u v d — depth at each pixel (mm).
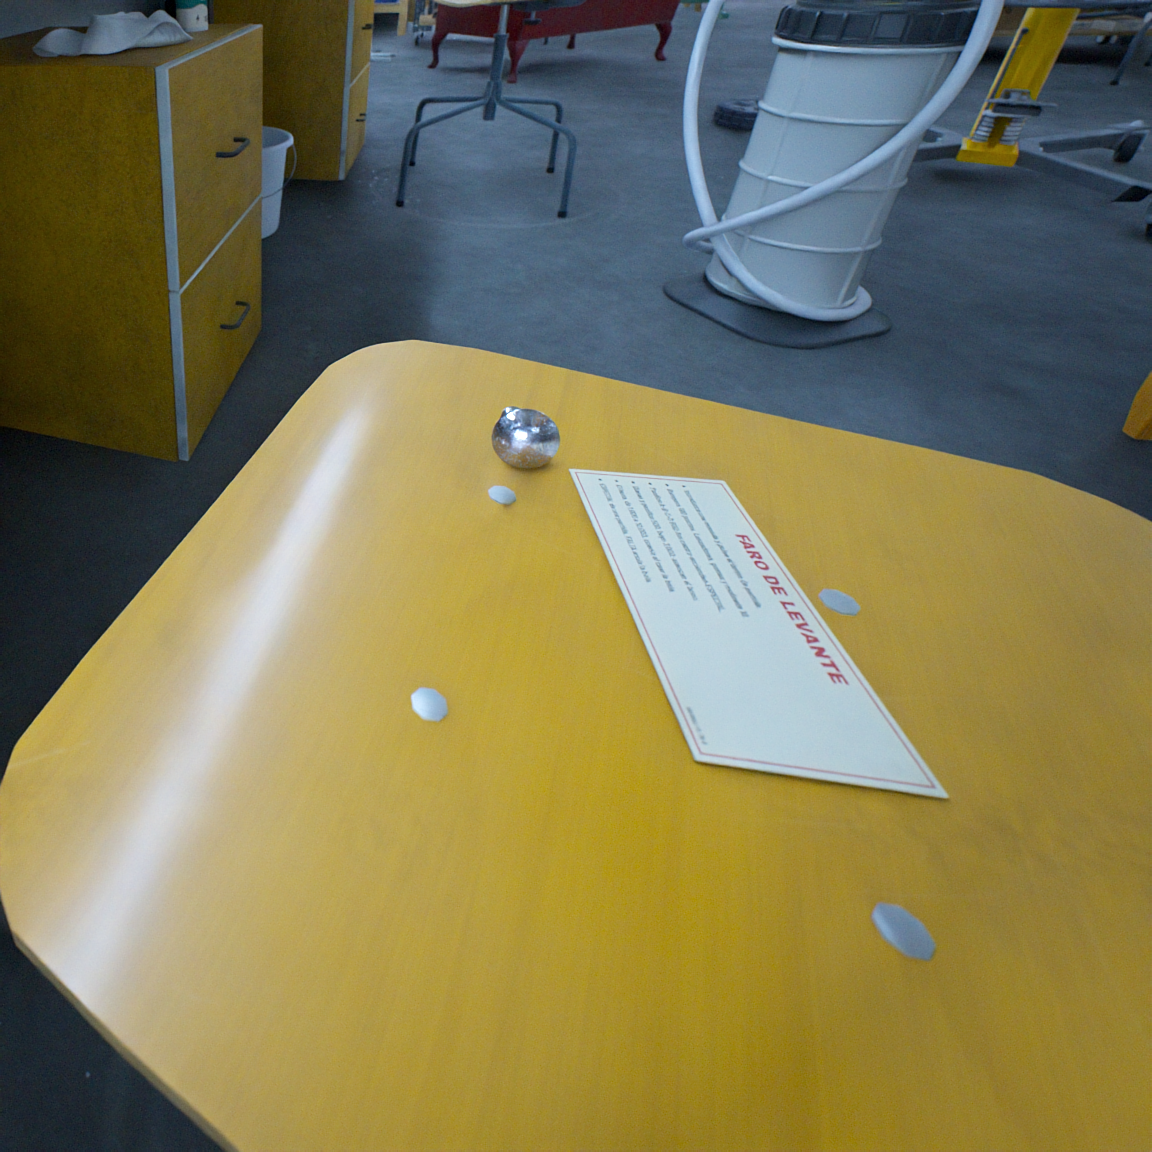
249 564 308
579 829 208
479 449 361
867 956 180
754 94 3357
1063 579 272
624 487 330
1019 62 2079
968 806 208
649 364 1392
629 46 4774
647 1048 166
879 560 287
